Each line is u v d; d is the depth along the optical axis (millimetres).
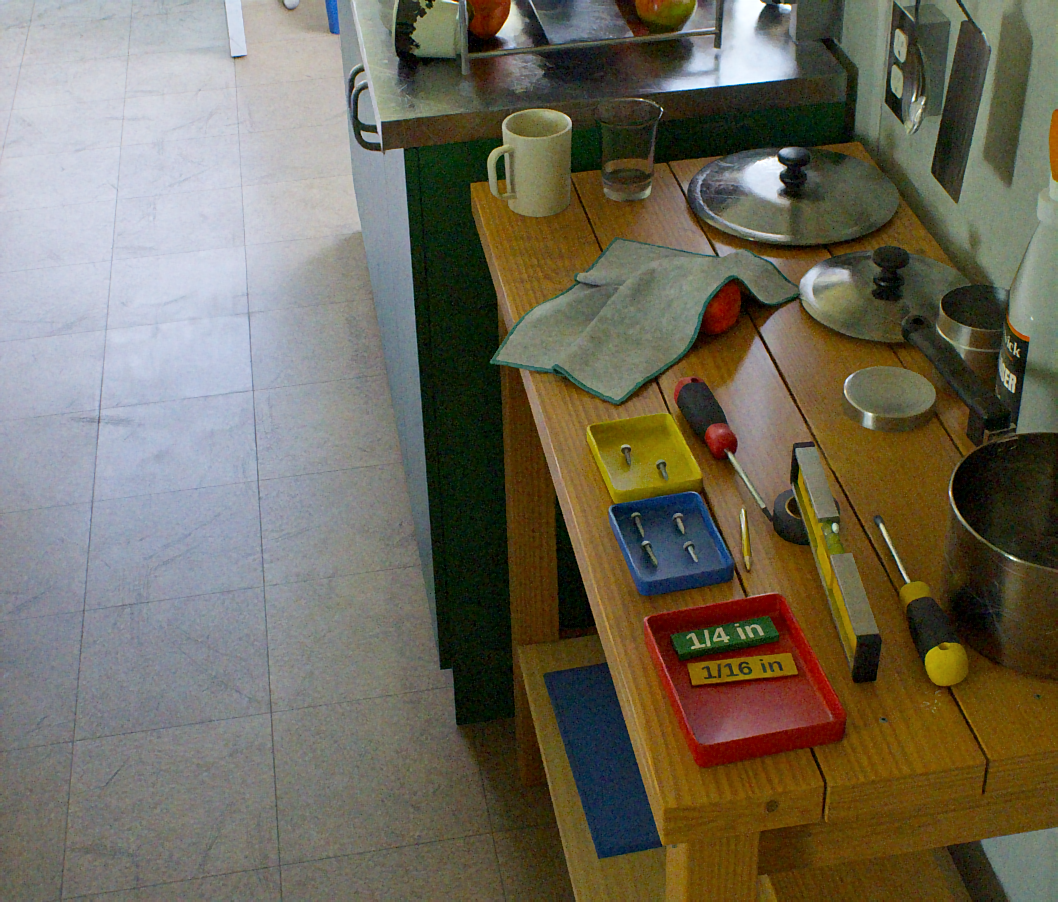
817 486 1423
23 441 3249
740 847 1285
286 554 2935
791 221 1907
